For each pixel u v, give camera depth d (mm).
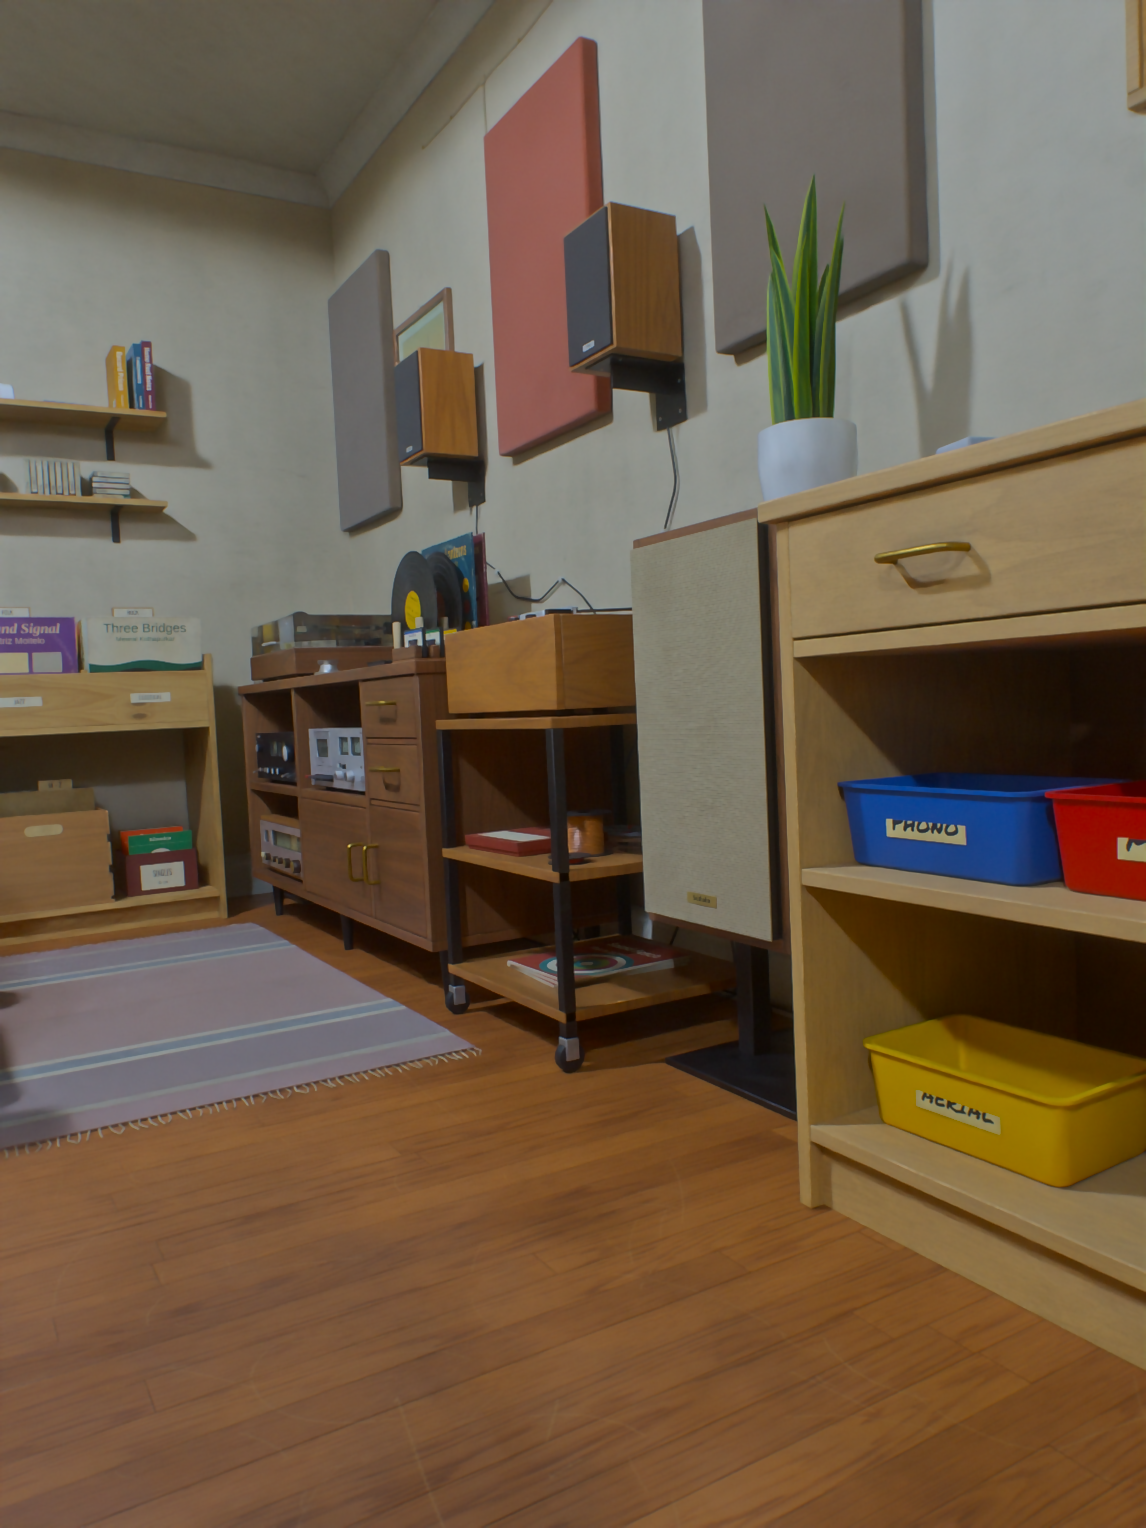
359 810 2548
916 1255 1188
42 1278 1225
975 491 1036
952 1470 860
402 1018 2179
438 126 3141
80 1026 2228
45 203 3466
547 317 2607
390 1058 1931
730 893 1620
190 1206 1390
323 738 2802
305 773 2946
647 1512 830
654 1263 1197
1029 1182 1125
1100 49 1449
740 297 2018
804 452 1621
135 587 3626
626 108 2359
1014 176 1570
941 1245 1163
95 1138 1633
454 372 2946
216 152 3639
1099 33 1448
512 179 2706
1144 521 897
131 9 2891
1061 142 1505
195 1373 1034
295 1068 1900
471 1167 1469
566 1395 975
